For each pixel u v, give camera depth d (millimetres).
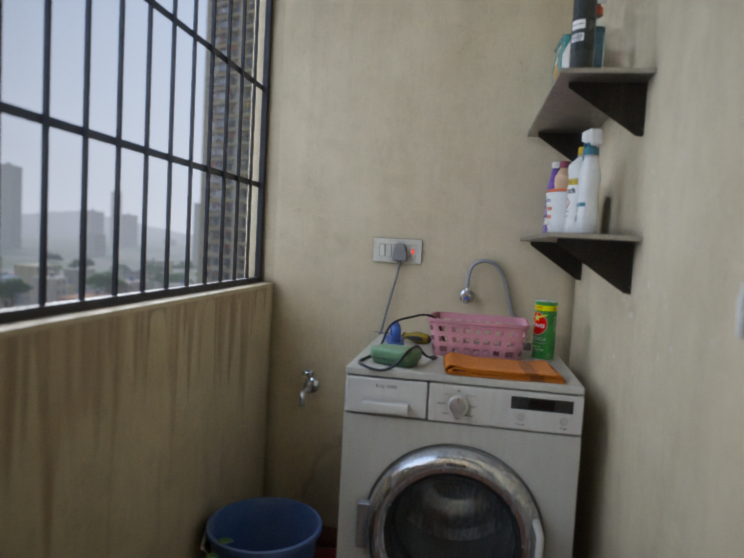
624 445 1265
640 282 1226
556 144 1866
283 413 2177
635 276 1265
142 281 1387
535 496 1414
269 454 2195
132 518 1305
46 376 1006
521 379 1406
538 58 1957
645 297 1185
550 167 1969
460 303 2044
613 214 1497
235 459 1893
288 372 2165
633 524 1167
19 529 966
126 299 1312
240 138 1903
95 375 1140
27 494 979
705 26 958
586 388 1683
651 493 1073
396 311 2084
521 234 1997
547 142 1870
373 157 2069
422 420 1454
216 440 1734
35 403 984
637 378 1203
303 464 2174
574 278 1975
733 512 755
